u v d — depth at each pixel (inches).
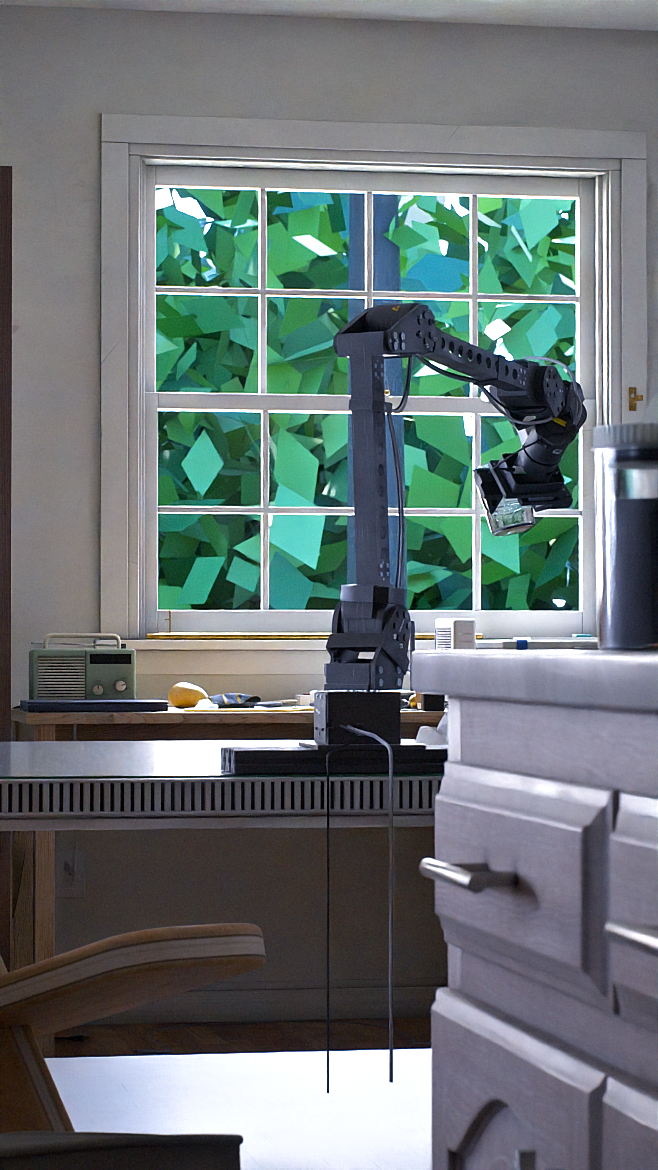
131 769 154.74
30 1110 124.33
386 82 291.94
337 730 150.60
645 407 295.42
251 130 288.62
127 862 285.59
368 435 152.83
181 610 289.27
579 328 298.67
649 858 63.35
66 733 282.20
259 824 149.08
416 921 290.73
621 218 295.46
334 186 294.29
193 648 285.65
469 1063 79.04
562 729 73.32
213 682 287.51
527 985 76.50
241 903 287.56
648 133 296.81
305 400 291.98
